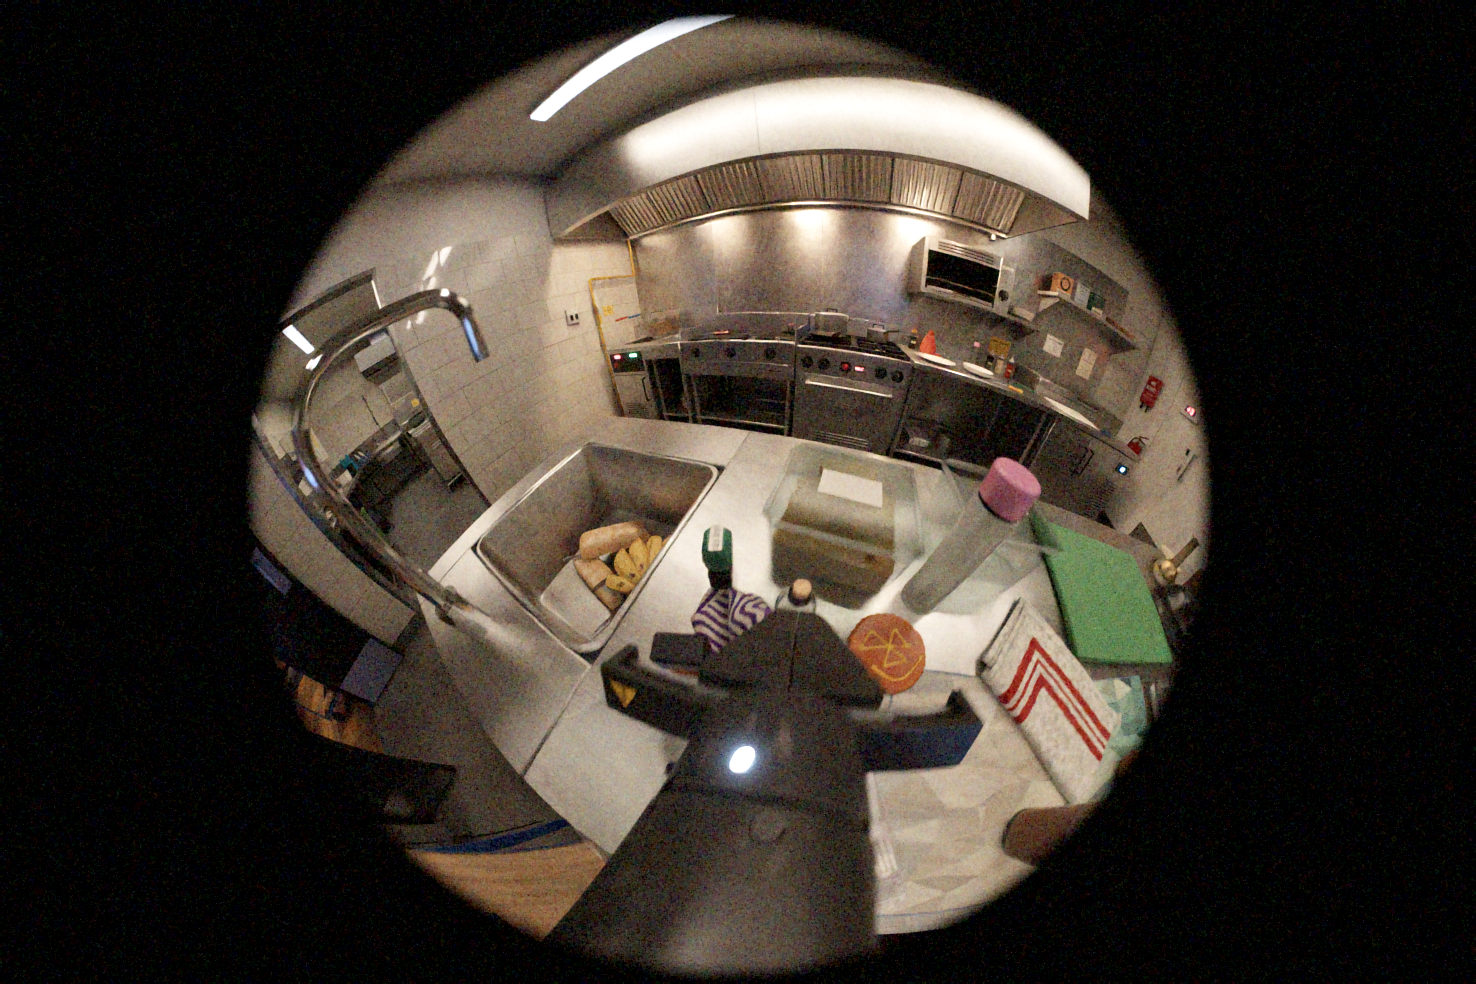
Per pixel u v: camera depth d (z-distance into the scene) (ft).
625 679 0.269
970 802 0.261
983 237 2.588
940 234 3.165
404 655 2.491
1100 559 0.632
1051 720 0.293
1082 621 0.481
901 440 5.836
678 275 6.632
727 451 1.765
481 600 0.958
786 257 5.301
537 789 0.403
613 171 2.469
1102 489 2.615
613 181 2.649
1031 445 3.635
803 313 6.061
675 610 0.958
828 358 4.806
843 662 0.317
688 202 4.369
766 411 7.268
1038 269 2.178
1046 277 2.153
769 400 7.812
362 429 5.609
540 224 3.430
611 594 1.727
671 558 1.147
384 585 2.421
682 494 1.958
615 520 2.463
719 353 5.691
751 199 4.082
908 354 4.516
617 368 7.081
